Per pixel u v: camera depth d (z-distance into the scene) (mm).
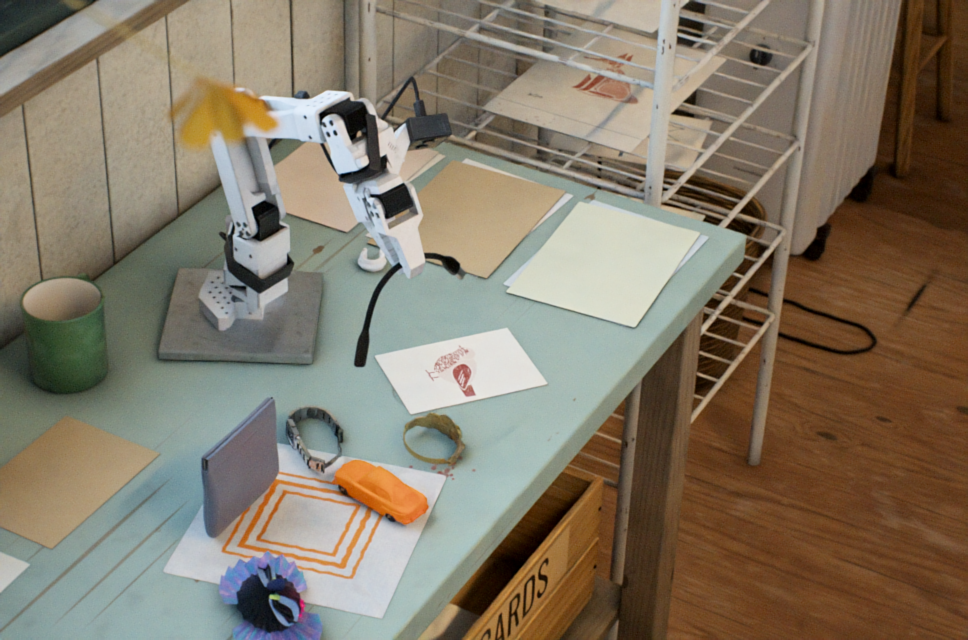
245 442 1832
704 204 2990
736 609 2920
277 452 1886
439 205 2333
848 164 3636
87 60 2027
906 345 3479
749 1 3357
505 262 2242
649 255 2257
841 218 3817
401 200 1889
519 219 2312
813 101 3390
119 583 1795
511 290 2192
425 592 1796
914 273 3667
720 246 2281
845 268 3674
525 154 3156
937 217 3829
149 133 2226
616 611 2596
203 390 2032
